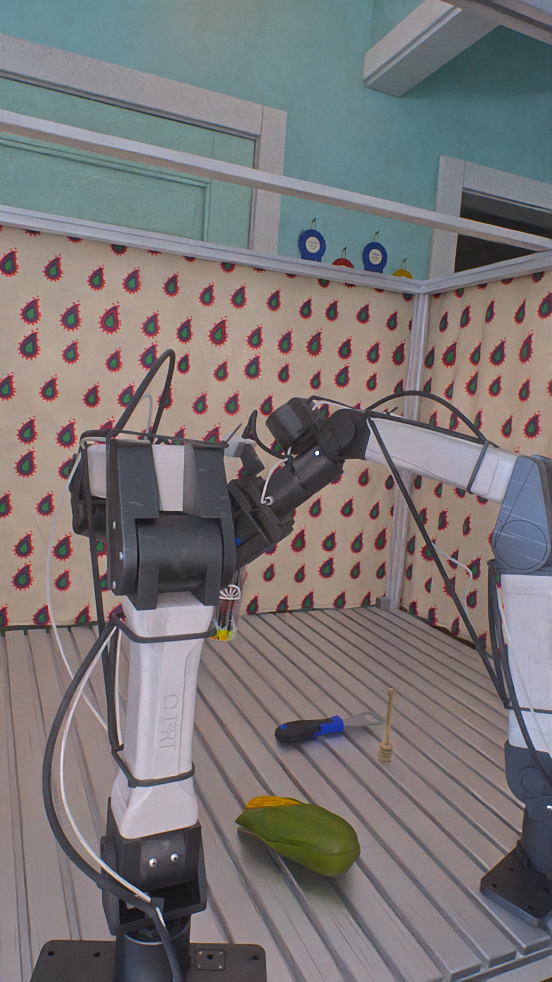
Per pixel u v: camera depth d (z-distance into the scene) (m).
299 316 1.540
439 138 1.887
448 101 1.882
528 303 1.357
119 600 1.457
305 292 1.538
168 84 1.560
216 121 1.616
